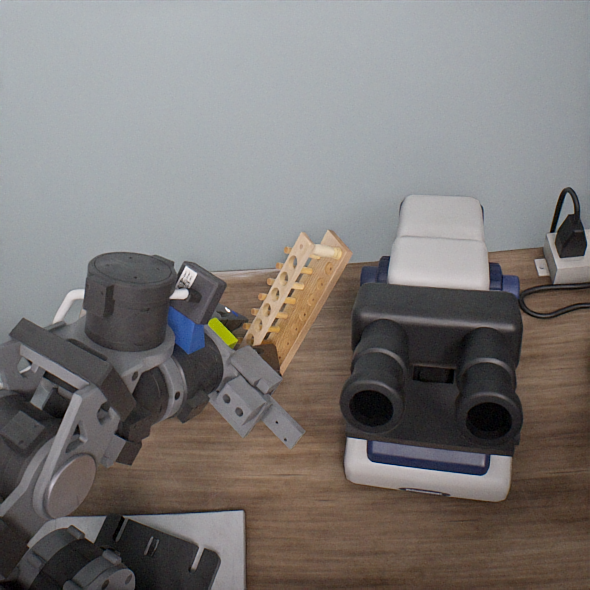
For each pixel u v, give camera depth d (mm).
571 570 506
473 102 668
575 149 697
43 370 433
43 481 345
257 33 638
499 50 622
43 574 434
